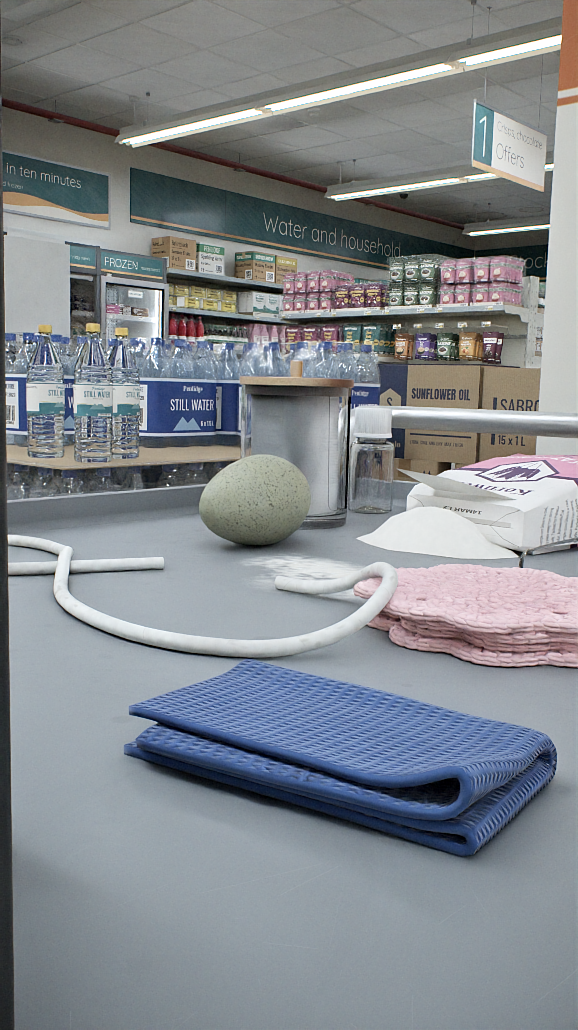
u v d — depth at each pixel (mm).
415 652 378
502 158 5792
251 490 590
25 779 248
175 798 239
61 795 239
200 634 397
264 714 265
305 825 226
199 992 163
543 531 612
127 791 242
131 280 7729
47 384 2226
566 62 869
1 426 111
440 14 5632
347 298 7439
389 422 793
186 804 236
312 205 10436
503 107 7430
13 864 204
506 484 652
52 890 194
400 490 861
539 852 216
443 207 11524
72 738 277
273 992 163
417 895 196
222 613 435
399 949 177
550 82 6806
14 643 376
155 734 256
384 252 11479
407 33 5945
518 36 5185
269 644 361
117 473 2355
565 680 346
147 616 425
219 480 597
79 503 689
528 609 380
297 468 621
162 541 630
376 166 9499
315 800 233
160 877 200
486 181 10047
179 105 7604
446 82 6867
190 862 207
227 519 590
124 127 7445
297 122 8001
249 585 497
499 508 621
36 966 169
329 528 708
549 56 6286
